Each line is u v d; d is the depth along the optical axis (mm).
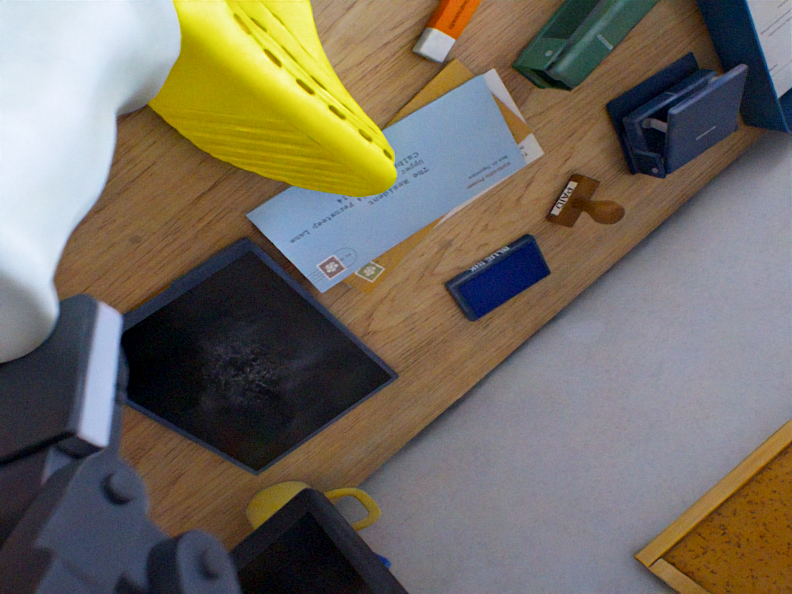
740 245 728
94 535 81
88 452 95
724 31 636
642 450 646
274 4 395
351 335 632
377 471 787
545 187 661
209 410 599
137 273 513
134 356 537
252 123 410
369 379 671
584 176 656
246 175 513
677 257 759
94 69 131
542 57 549
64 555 76
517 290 698
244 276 546
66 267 486
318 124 404
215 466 649
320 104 408
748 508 558
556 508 654
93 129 127
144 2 158
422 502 732
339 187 470
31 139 105
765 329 657
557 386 735
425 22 516
